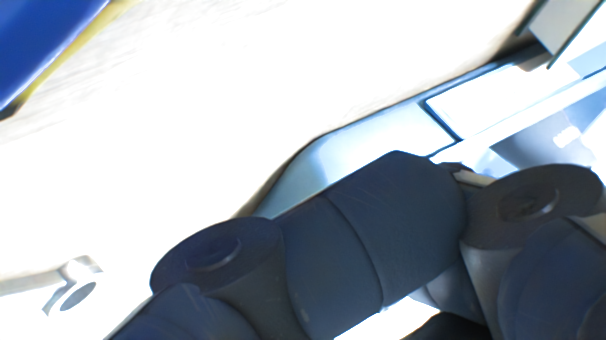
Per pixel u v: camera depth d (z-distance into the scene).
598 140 1.030
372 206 0.164
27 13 0.257
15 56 0.256
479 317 0.175
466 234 0.168
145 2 0.349
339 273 0.161
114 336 0.154
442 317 0.180
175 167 0.460
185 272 0.162
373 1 0.462
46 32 0.255
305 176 0.532
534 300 0.155
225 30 0.398
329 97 0.512
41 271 0.451
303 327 0.162
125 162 0.426
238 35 0.407
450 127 0.569
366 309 0.165
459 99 0.582
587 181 0.168
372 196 0.164
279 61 0.447
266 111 0.477
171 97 0.410
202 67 0.408
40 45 0.255
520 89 0.607
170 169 0.458
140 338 0.151
